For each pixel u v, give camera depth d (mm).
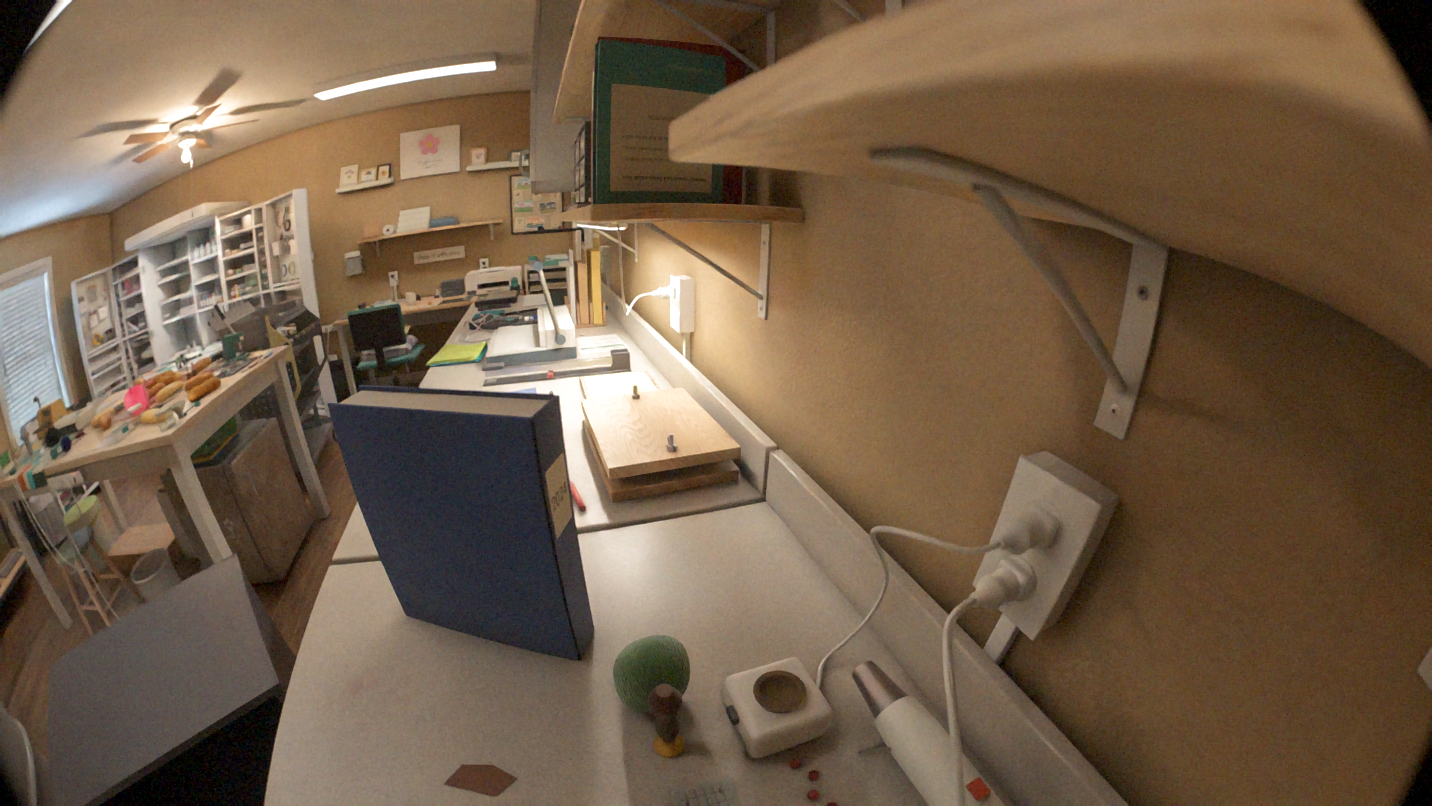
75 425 770
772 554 571
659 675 348
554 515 352
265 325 1793
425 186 3154
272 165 2489
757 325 711
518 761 313
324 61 1495
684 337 1029
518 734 336
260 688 392
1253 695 121
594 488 695
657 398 866
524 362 1215
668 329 1190
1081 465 261
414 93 2560
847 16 368
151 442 794
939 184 189
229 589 527
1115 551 236
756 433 688
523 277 3784
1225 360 155
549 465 339
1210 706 149
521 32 1898
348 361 2995
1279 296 114
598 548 572
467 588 396
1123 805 175
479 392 352
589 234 3210
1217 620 158
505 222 3531
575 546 398
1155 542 207
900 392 436
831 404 554
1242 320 140
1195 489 180
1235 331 145
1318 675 79
